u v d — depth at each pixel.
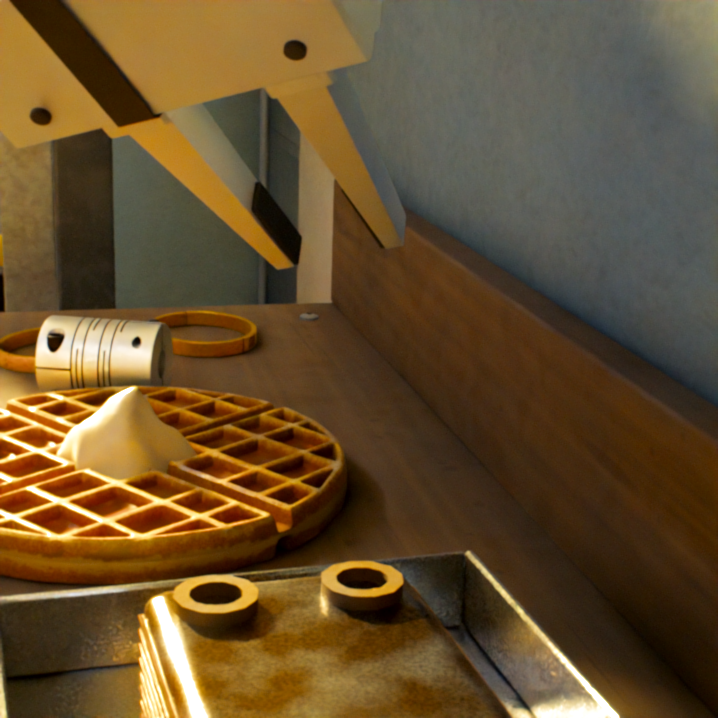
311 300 1.016
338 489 0.526
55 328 0.645
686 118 0.439
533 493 0.530
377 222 0.436
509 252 0.602
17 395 0.664
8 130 0.384
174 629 0.338
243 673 0.317
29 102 0.373
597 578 0.474
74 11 0.342
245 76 0.357
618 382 0.450
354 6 0.342
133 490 0.506
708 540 0.395
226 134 3.701
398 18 0.758
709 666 0.398
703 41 0.426
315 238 0.993
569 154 0.533
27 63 0.360
